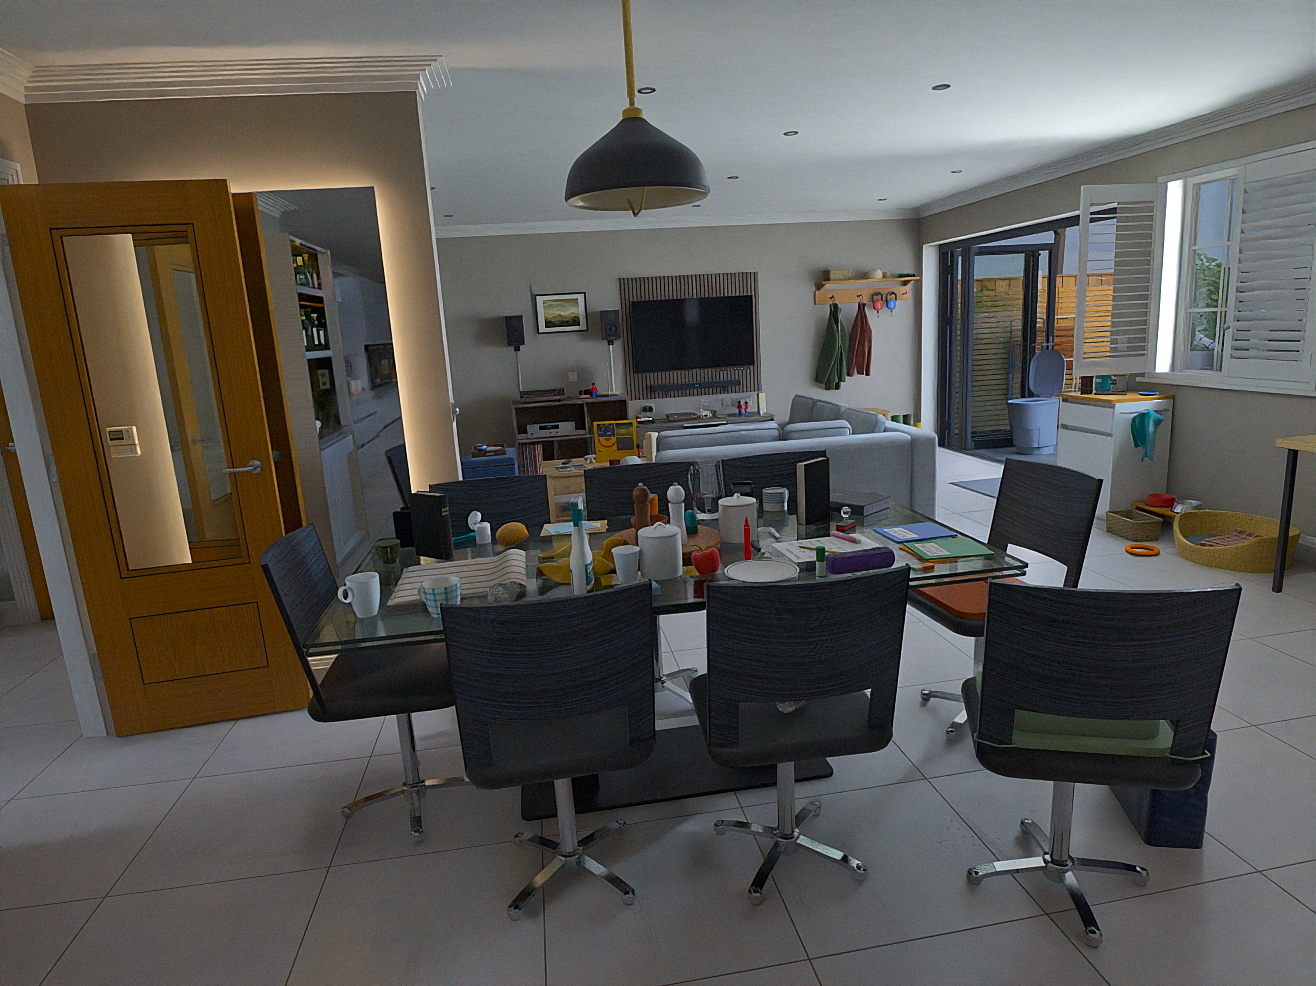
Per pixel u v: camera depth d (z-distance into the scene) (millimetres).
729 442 4556
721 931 1877
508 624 1651
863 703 1994
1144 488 5048
